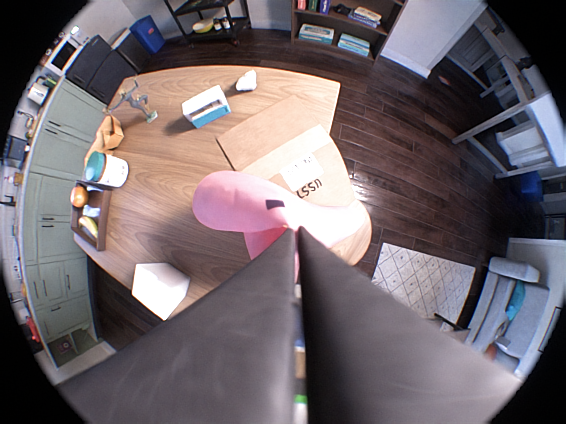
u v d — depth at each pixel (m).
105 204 0.346
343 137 1.134
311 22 1.032
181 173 0.364
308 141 0.358
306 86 0.369
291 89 0.369
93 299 1.101
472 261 1.079
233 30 0.973
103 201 0.337
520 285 0.542
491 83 1.142
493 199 1.097
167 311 0.258
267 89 0.370
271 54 1.175
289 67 1.166
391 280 1.086
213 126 0.368
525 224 1.066
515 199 1.088
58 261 0.646
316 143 0.358
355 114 1.141
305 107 0.363
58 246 0.660
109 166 0.290
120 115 0.378
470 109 1.142
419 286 1.079
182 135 0.368
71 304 0.729
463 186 1.109
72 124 0.592
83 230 0.359
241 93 0.371
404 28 0.750
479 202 1.100
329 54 1.170
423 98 1.146
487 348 0.597
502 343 0.494
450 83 1.157
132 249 0.359
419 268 1.085
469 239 1.089
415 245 1.098
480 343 0.660
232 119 0.368
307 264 0.052
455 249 1.089
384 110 1.141
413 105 1.143
